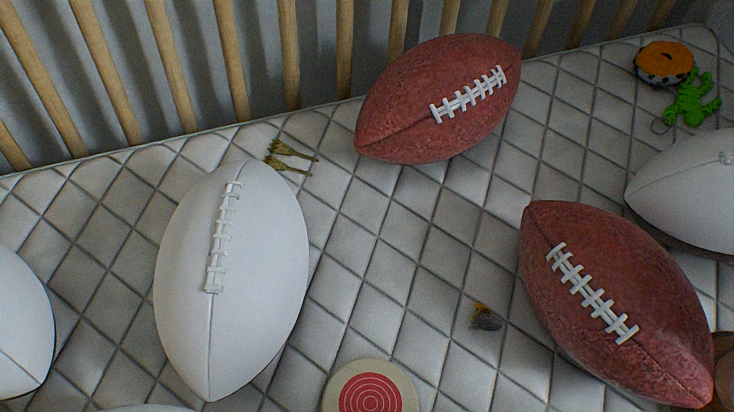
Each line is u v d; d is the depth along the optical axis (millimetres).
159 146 869
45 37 786
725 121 917
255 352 607
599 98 934
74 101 879
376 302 750
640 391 620
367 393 682
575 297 625
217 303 590
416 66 760
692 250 733
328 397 679
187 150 864
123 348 712
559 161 870
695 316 608
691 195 696
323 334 727
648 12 1107
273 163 850
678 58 929
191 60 884
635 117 916
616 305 605
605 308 605
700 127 909
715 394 654
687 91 929
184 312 594
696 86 953
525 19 1025
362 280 765
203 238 614
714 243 708
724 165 688
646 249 628
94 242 784
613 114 918
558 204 697
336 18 841
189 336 593
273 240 631
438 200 830
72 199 817
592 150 882
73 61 826
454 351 720
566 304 632
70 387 687
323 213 815
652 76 925
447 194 836
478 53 772
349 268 773
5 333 590
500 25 930
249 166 692
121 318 731
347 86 933
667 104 931
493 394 695
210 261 598
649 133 901
